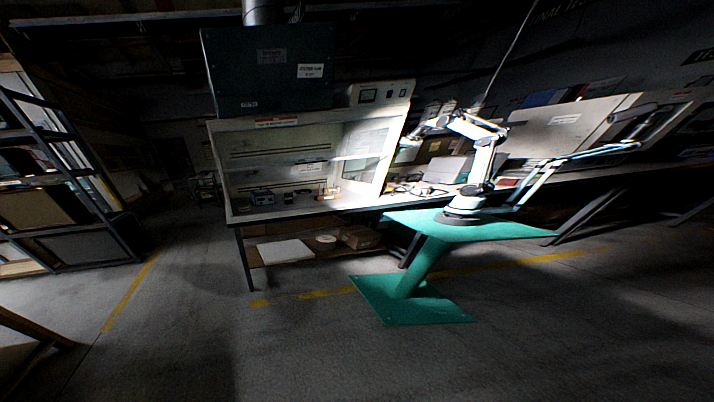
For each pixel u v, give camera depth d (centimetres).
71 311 155.0
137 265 214.9
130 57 376.2
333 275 165.7
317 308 133.9
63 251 203.0
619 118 65.6
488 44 400.6
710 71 230.7
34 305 166.6
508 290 132.6
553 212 178.5
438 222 92.8
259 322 127.6
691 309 107.8
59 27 183.0
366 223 195.9
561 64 324.9
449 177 131.0
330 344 108.9
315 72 75.5
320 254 171.2
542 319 110.7
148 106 498.4
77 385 101.3
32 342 110.8
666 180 244.2
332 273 168.4
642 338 96.4
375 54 432.1
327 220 246.1
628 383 80.8
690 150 138.0
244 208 117.0
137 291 171.1
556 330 104.1
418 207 118.6
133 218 227.2
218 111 76.2
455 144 166.5
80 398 95.4
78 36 198.8
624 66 276.9
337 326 119.2
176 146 581.1
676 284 124.1
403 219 100.7
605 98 108.1
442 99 487.3
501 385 84.3
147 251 246.3
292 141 133.1
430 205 119.0
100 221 186.9
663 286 123.6
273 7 65.0
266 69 72.8
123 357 113.6
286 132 128.8
